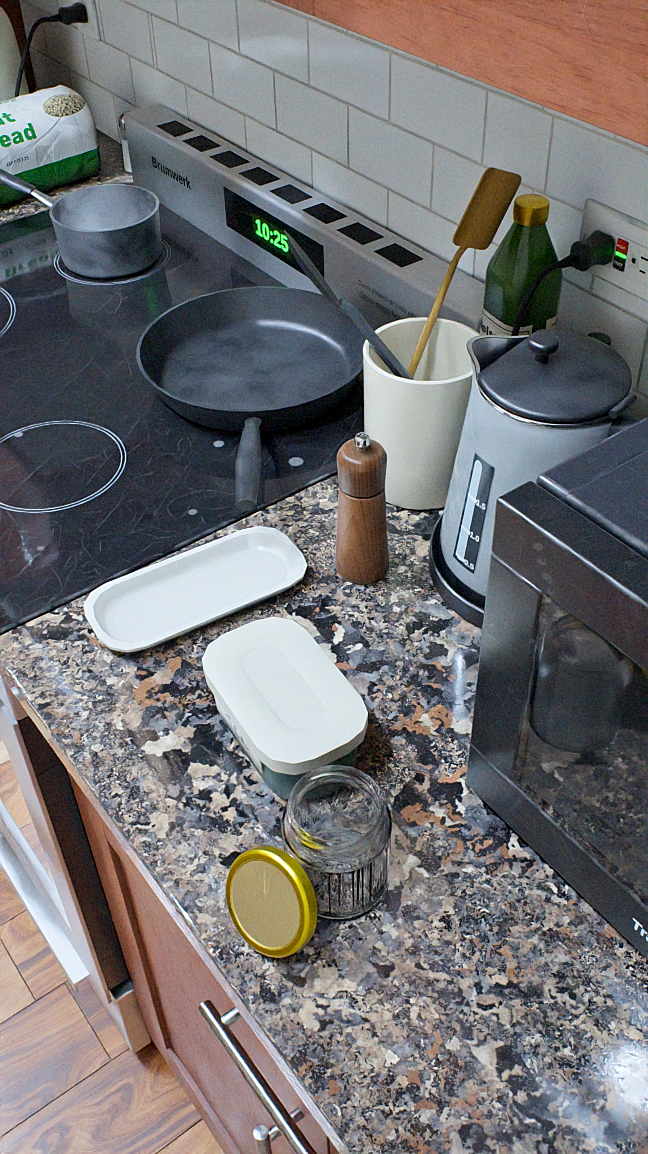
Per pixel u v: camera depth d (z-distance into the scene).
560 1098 0.657
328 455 1.133
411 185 1.218
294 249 0.902
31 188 1.448
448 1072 0.670
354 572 0.979
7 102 1.569
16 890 1.562
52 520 1.066
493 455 0.844
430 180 1.189
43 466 1.131
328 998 0.706
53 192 1.626
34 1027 1.628
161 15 1.495
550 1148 0.637
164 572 0.994
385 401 0.990
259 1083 0.766
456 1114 0.652
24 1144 1.508
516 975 0.714
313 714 0.799
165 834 0.800
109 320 1.346
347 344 1.264
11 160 1.549
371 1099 0.659
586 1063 0.672
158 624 0.954
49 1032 1.622
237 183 1.395
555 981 0.711
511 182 0.973
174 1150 1.498
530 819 0.751
